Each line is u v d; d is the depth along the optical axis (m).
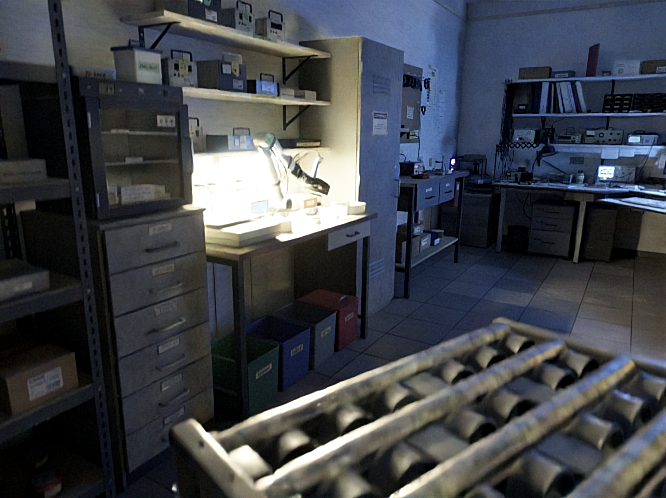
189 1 1.982
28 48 1.713
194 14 2.011
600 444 0.835
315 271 3.255
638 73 4.589
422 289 4.008
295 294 3.275
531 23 5.260
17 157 1.729
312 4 3.075
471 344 1.256
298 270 3.226
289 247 3.215
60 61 1.359
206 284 1.932
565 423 0.914
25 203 1.772
